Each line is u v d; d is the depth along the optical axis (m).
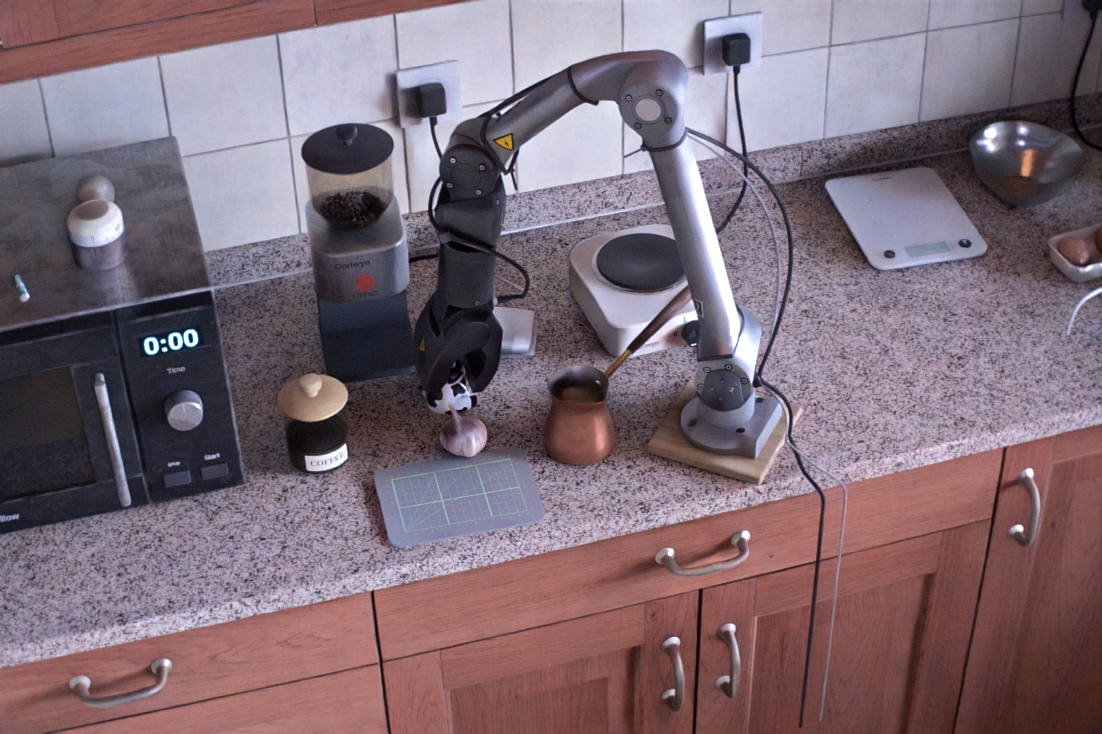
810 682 2.446
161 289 2.021
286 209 2.466
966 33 2.600
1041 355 2.325
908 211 2.552
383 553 2.087
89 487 2.098
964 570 2.398
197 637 2.090
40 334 1.968
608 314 2.321
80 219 2.023
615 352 2.329
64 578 2.067
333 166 2.180
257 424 2.267
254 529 2.123
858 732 2.545
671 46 2.481
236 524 2.130
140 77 2.290
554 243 2.546
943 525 2.332
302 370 2.347
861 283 2.455
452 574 2.140
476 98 2.446
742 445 2.169
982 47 2.623
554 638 2.253
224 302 2.465
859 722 2.532
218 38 1.936
